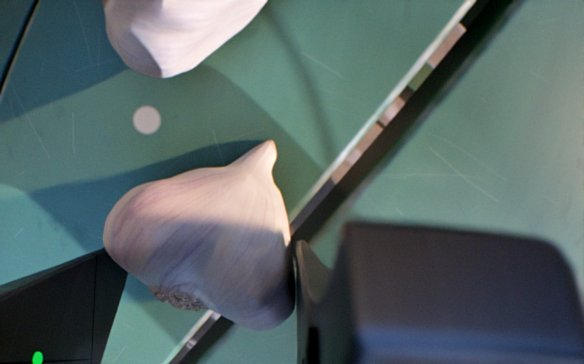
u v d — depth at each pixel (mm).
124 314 193
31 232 180
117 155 146
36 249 185
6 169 163
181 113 129
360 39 93
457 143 100
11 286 104
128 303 188
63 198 165
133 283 181
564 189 89
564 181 87
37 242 182
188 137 134
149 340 198
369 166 124
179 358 1114
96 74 127
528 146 88
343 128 114
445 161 106
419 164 111
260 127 124
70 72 129
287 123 120
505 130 89
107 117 137
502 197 103
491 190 104
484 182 104
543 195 95
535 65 70
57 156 153
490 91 84
